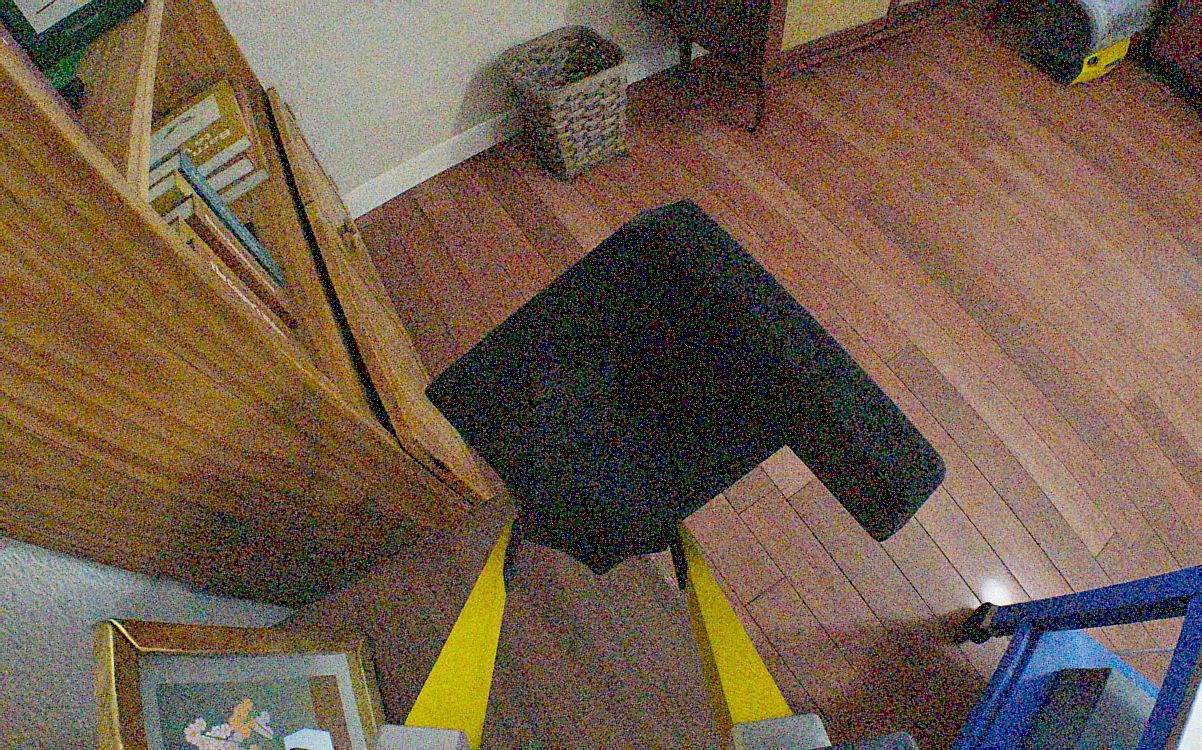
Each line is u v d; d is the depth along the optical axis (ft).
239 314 0.971
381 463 1.689
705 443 0.711
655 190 4.136
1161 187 3.818
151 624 0.575
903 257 3.657
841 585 2.721
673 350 0.680
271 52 2.953
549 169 4.357
